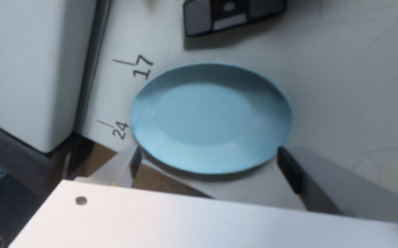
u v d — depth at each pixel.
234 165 0.200
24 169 0.360
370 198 0.077
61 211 0.098
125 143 0.290
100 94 0.283
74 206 0.099
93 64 0.271
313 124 0.166
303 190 0.101
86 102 0.305
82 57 0.246
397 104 0.137
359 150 0.156
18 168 0.373
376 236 0.055
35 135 0.287
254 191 0.212
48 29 0.199
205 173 0.217
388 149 0.147
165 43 0.208
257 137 0.185
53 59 0.213
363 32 0.134
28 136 0.299
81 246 0.077
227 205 0.077
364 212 0.069
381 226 0.057
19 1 0.207
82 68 0.258
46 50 0.211
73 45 0.220
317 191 0.089
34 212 1.185
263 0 0.148
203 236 0.068
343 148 0.161
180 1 0.187
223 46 0.181
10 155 0.372
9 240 1.086
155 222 0.078
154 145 0.248
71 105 0.280
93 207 0.095
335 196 0.081
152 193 0.093
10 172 0.403
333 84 0.151
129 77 0.247
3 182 0.788
